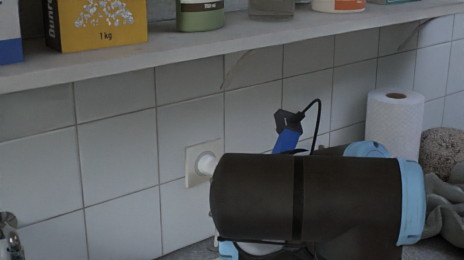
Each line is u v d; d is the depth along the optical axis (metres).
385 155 0.732
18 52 0.781
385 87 1.504
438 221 1.212
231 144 1.236
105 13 0.855
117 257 1.133
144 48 0.864
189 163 1.172
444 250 1.220
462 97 1.741
